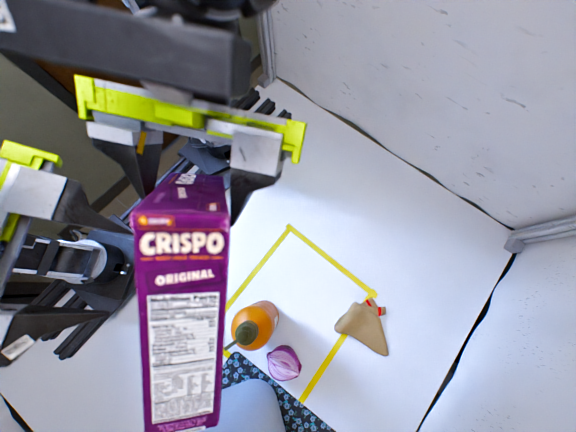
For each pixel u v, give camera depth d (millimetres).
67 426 558
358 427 560
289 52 707
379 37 514
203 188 238
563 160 472
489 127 512
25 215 208
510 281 616
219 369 214
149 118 203
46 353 596
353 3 487
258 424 374
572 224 522
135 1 328
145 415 209
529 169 526
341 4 501
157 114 179
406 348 603
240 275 647
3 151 200
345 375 587
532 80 409
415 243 672
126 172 218
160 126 209
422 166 718
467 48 426
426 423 554
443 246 670
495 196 639
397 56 519
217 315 196
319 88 726
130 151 206
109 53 116
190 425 225
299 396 575
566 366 400
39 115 1052
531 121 453
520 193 584
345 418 564
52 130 1123
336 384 582
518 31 370
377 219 690
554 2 329
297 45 668
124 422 560
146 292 175
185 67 114
